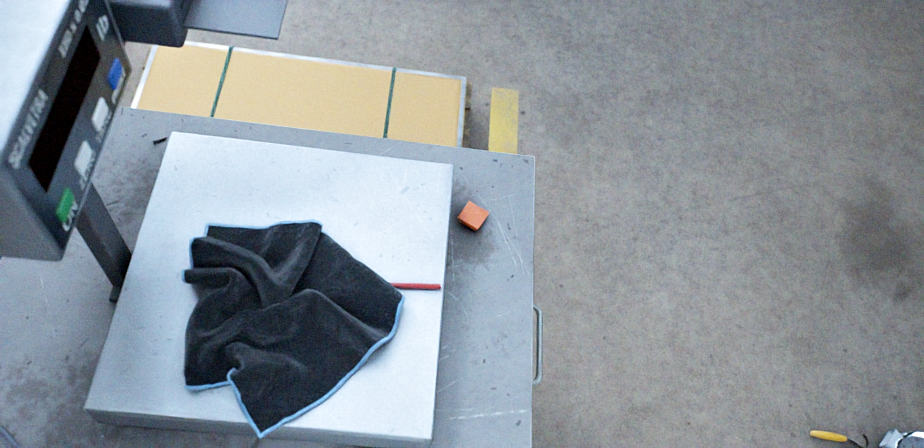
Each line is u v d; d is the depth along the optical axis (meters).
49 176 0.703
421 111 2.208
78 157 0.758
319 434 0.949
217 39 2.446
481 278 1.146
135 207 1.130
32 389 0.981
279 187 1.092
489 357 1.084
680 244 2.283
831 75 2.729
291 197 1.087
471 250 1.168
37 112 0.670
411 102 2.220
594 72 2.587
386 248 1.065
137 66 2.352
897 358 2.184
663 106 2.551
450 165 1.150
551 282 2.162
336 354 0.974
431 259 1.066
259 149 1.120
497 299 1.132
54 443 0.952
